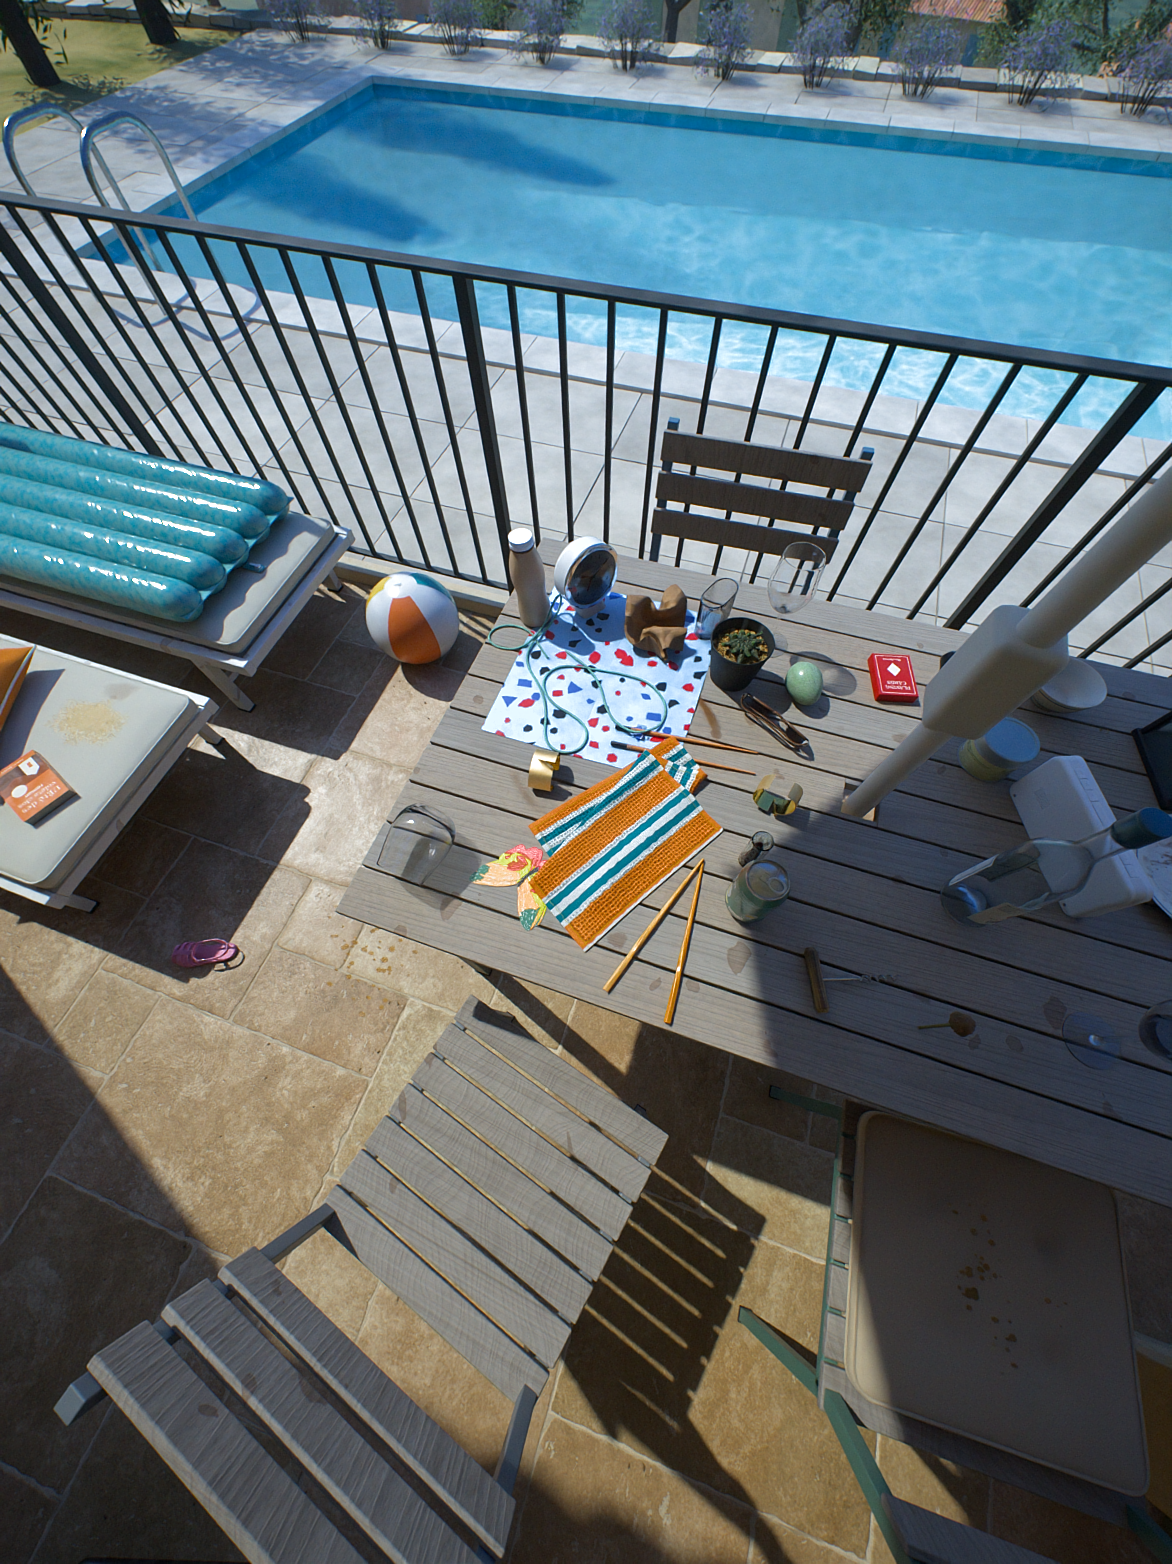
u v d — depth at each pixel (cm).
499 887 80.2
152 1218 121.8
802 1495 102.2
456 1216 85.3
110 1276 117.3
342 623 201.9
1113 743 90.6
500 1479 62.1
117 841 163.3
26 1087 133.7
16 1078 134.6
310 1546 45.9
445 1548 51.5
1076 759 76.7
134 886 156.8
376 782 171.8
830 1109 97.8
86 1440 106.0
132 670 192.4
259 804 168.5
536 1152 89.1
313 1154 127.2
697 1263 117.8
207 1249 119.4
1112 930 76.7
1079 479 109.3
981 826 84.0
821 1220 121.1
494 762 90.6
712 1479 103.2
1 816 127.7
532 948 76.2
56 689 144.5
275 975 145.5
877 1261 79.7
